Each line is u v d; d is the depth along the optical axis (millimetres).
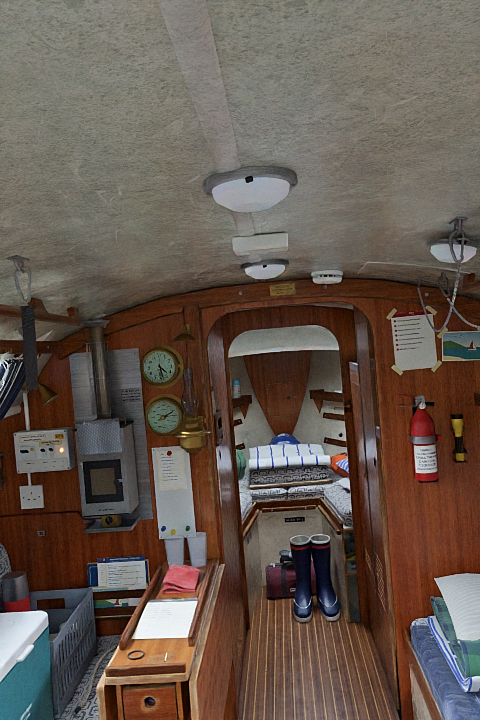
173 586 1977
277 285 2245
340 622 3227
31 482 2365
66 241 1194
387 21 506
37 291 1577
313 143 792
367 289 2229
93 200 956
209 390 2318
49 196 905
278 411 5009
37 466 2298
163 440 2333
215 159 820
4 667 1450
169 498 2334
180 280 1979
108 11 461
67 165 786
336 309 3167
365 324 2448
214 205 1074
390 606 2433
